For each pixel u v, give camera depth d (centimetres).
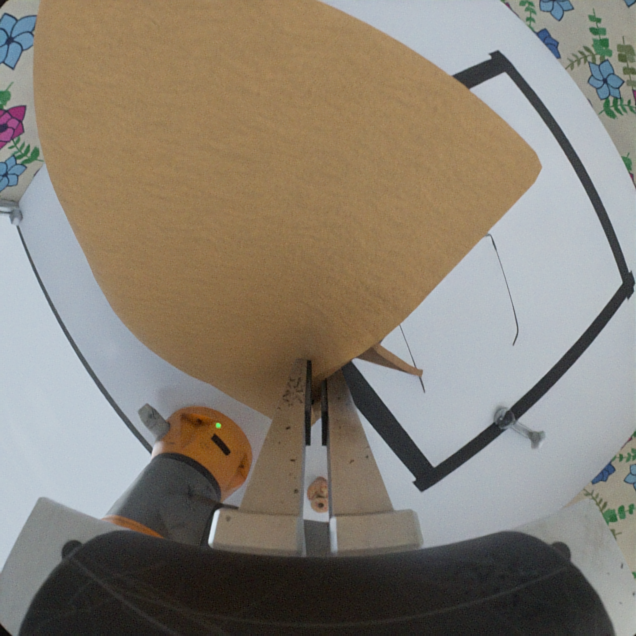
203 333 11.5
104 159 5.6
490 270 32.5
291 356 13.7
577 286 32.8
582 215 31.3
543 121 29.4
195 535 17.9
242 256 8.9
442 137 6.1
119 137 5.3
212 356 13.0
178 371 34.0
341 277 9.6
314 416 14.5
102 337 33.3
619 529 25.2
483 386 34.5
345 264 9.3
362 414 34.8
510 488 37.2
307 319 11.5
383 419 34.9
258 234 8.3
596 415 35.9
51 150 5.3
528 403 35.0
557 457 36.7
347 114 5.8
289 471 7.8
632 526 23.4
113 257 7.8
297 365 12.6
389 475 36.2
